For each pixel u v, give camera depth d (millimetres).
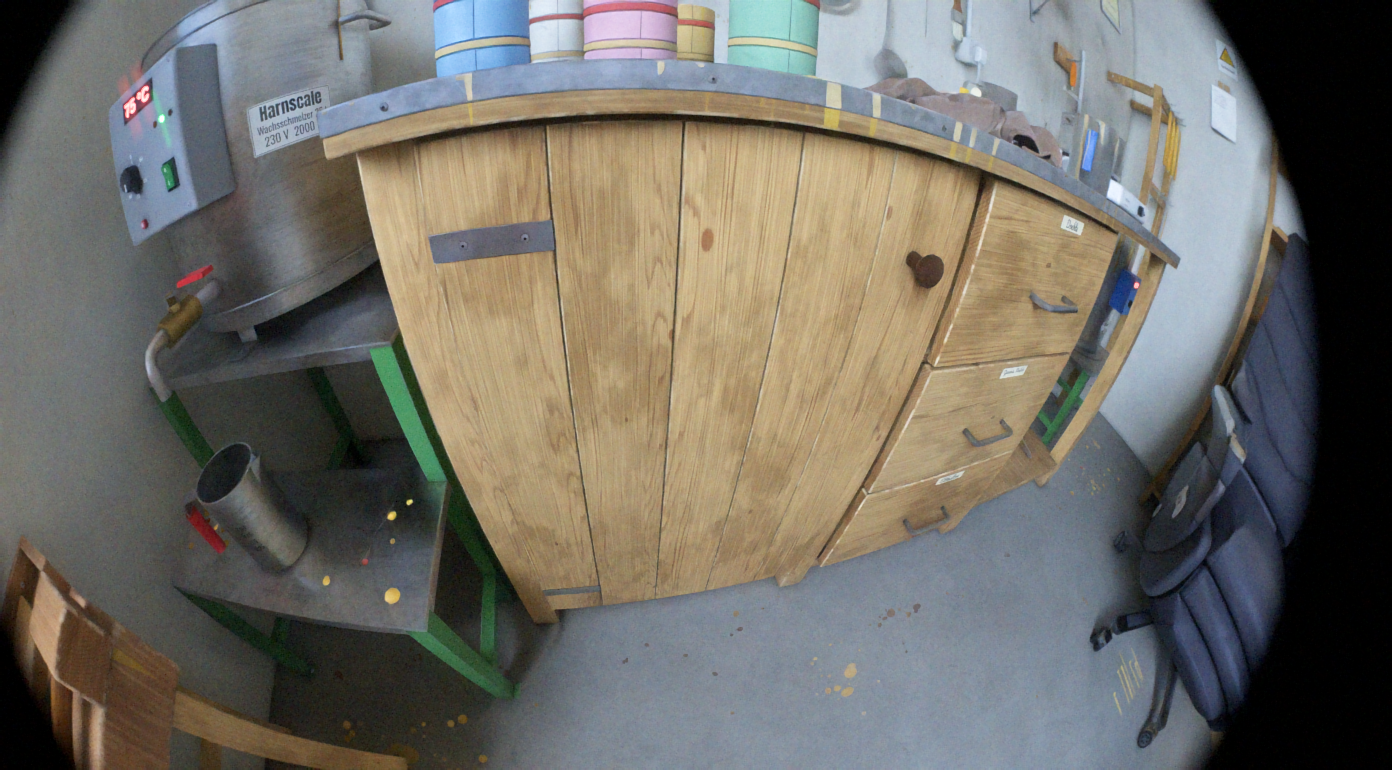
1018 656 549
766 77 211
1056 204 298
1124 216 289
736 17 270
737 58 293
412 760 476
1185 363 637
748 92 217
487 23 230
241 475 376
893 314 367
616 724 582
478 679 500
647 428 409
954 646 619
